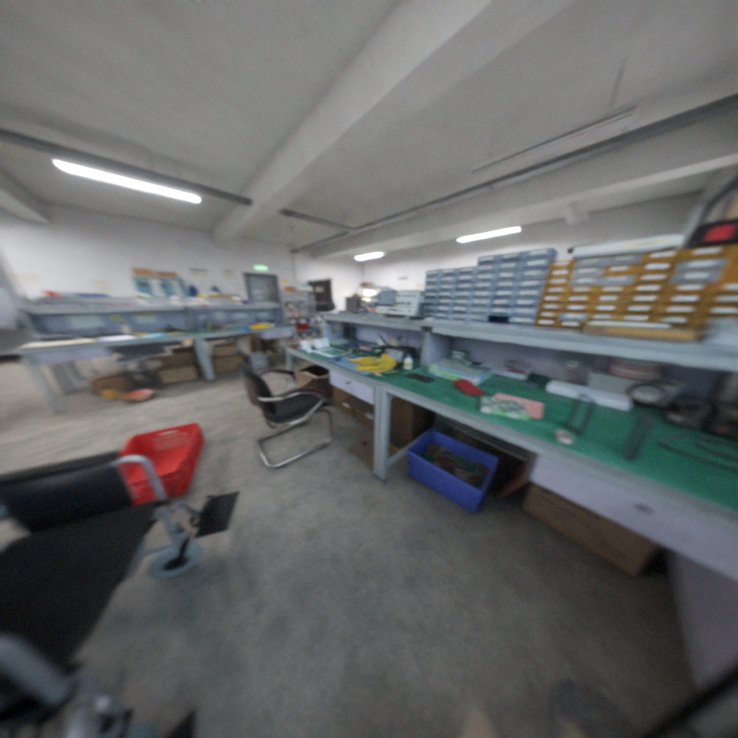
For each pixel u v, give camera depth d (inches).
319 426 80.23
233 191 143.07
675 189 138.54
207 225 210.22
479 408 34.76
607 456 24.23
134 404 96.31
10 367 146.62
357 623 31.61
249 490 53.42
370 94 62.23
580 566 38.44
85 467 26.80
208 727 23.92
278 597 34.33
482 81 70.18
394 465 61.58
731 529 18.32
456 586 35.71
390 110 64.15
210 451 66.96
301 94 74.86
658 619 32.10
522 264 43.30
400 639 30.14
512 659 28.50
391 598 34.26
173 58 63.74
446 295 60.98
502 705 25.27
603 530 38.47
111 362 158.72
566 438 26.21
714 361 25.95
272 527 44.81
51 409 91.77
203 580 36.36
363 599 34.13
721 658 23.26
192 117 84.55
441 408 36.82
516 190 131.43
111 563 24.34
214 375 132.75
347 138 75.42
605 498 24.05
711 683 15.44
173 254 212.20
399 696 25.82
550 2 40.69
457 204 156.67
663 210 150.94
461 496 48.26
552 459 26.70
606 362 42.07
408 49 52.36
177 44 60.22
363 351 73.22
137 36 58.41
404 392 42.14
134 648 29.29
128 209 172.79
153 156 107.94
